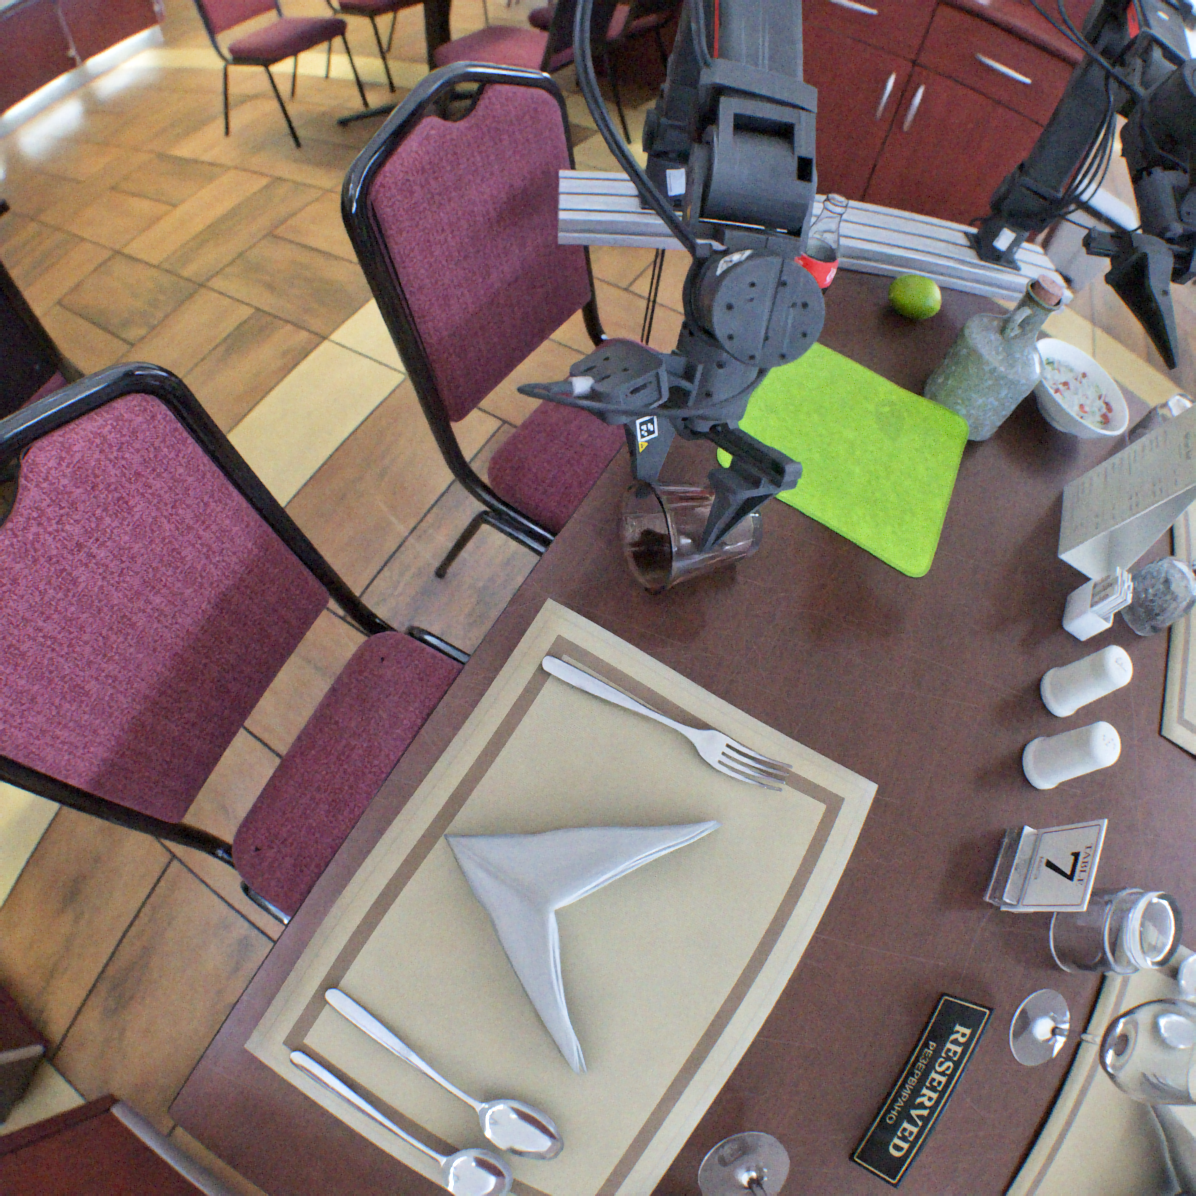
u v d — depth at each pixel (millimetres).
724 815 443
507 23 2832
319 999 371
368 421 1496
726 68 289
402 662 768
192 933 993
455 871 417
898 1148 313
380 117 2216
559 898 300
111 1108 782
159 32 2960
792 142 304
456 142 609
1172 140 256
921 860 434
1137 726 485
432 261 675
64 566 418
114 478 436
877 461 586
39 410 369
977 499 580
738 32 284
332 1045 357
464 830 429
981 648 512
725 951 401
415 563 1344
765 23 282
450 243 682
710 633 505
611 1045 371
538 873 340
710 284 316
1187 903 409
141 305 1680
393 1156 327
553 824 435
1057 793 457
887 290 712
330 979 377
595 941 402
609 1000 385
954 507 574
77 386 393
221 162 2074
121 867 1027
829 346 654
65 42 2376
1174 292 2229
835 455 585
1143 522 500
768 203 321
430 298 703
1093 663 435
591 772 452
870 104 1182
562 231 688
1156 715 491
